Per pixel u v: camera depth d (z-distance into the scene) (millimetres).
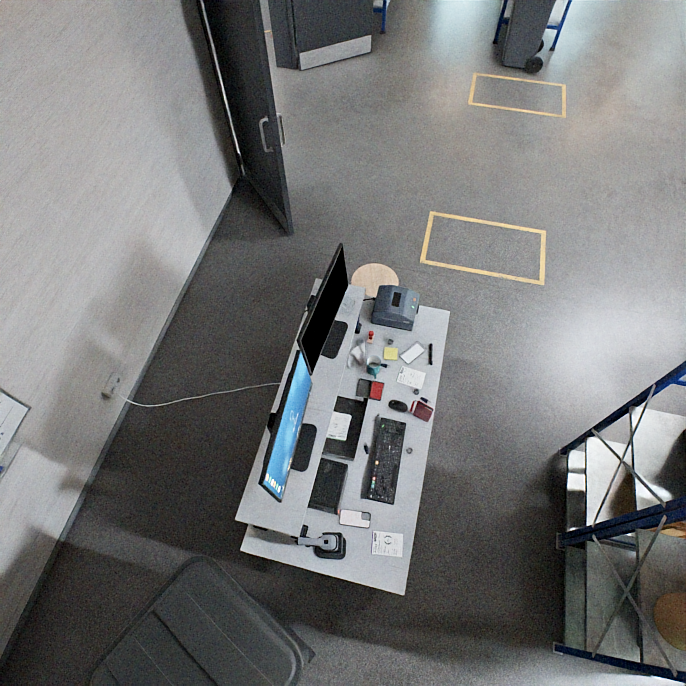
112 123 2709
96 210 2733
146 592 2884
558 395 3474
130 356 3402
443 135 4960
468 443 3311
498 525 3035
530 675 2629
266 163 3835
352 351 2699
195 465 3274
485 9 6249
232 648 1721
